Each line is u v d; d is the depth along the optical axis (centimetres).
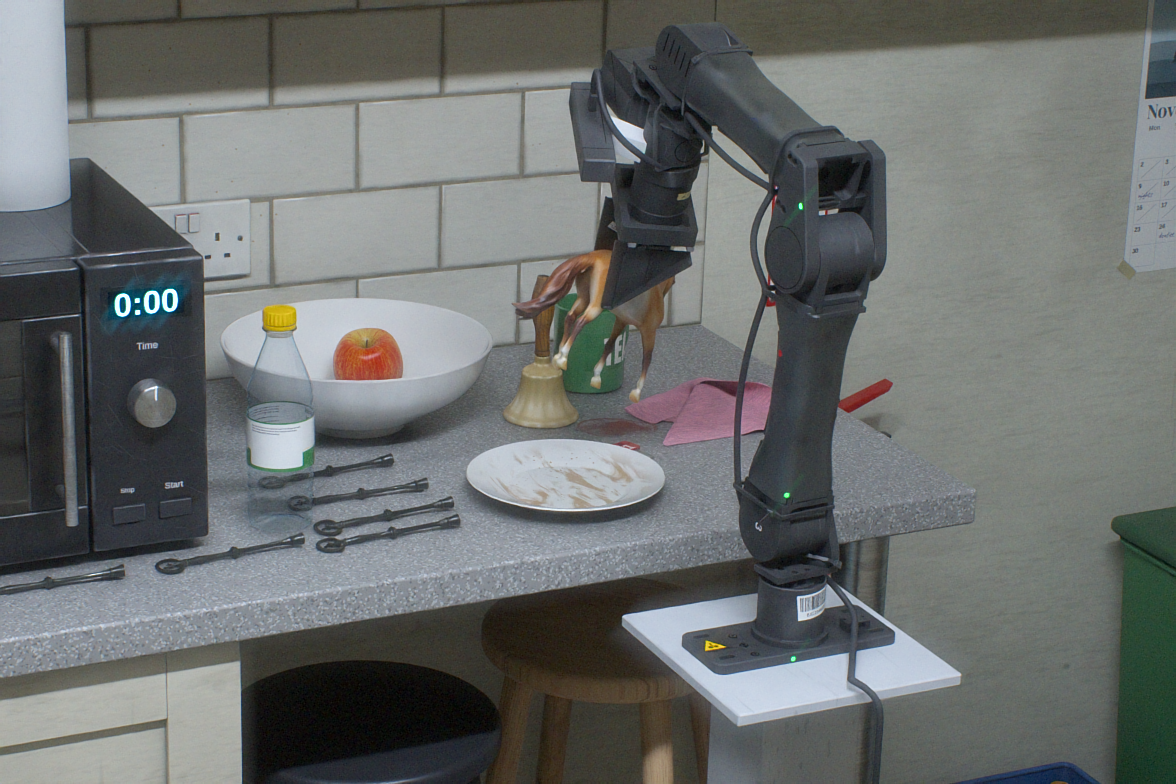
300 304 284.8
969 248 328.8
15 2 237.3
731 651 230.1
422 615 310.1
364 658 308.4
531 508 253.1
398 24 284.7
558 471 262.9
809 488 227.9
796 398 223.6
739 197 311.4
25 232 236.9
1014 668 354.3
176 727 233.8
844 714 233.4
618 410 283.1
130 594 231.6
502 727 286.4
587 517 252.8
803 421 224.6
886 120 317.2
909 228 323.8
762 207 222.8
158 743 234.4
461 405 283.0
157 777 235.4
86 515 235.2
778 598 230.1
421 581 238.0
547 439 267.3
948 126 321.6
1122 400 347.9
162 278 231.2
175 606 229.4
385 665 277.5
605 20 295.9
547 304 244.4
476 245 297.4
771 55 307.2
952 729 352.8
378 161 288.8
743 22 304.1
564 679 276.8
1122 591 348.3
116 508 235.8
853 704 225.3
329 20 281.1
